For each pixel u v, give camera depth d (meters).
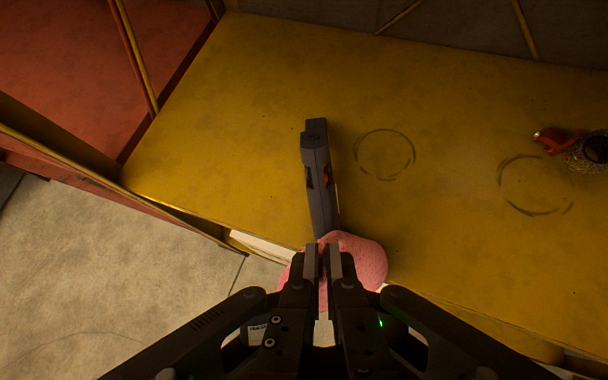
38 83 0.542
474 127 0.417
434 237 0.362
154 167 0.444
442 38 0.481
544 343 0.648
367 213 0.383
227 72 0.506
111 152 0.463
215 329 0.096
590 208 0.357
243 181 0.419
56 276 0.969
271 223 0.390
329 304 0.130
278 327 0.090
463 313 0.686
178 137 0.462
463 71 0.457
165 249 0.968
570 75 0.435
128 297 0.918
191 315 0.878
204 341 0.092
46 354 0.876
